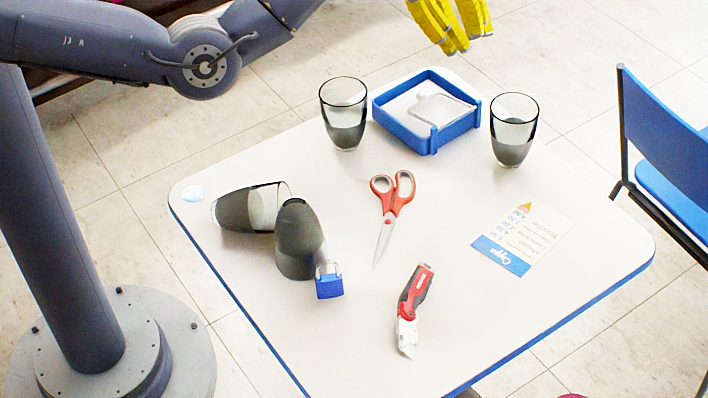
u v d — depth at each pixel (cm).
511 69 286.4
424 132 150.0
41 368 195.3
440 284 131.0
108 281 231.4
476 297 128.9
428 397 117.5
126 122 277.3
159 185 256.2
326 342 124.7
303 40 303.0
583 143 260.1
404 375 120.1
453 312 127.2
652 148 163.7
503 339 123.4
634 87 157.3
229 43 113.8
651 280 222.5
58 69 110.8
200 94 115.3
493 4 313.8
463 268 132.9
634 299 218.6
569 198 141.9
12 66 139.2
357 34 303.9
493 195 143.2
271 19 114.4
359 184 146.4
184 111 279.4
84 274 175.0
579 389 201.2
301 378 120.6
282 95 282.2
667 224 183.4
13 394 201.2
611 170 251.5
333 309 128.7
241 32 114.0
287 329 126.5
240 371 209.9
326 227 140.1
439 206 142.1
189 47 112.0
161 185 256.1
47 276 168.4
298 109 276.9
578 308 126.6
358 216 141.4
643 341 209.4
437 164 148.9
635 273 131.6
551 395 200.7
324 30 306.6
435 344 123.5
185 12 284.1
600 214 139.1
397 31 304.0
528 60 289.5
